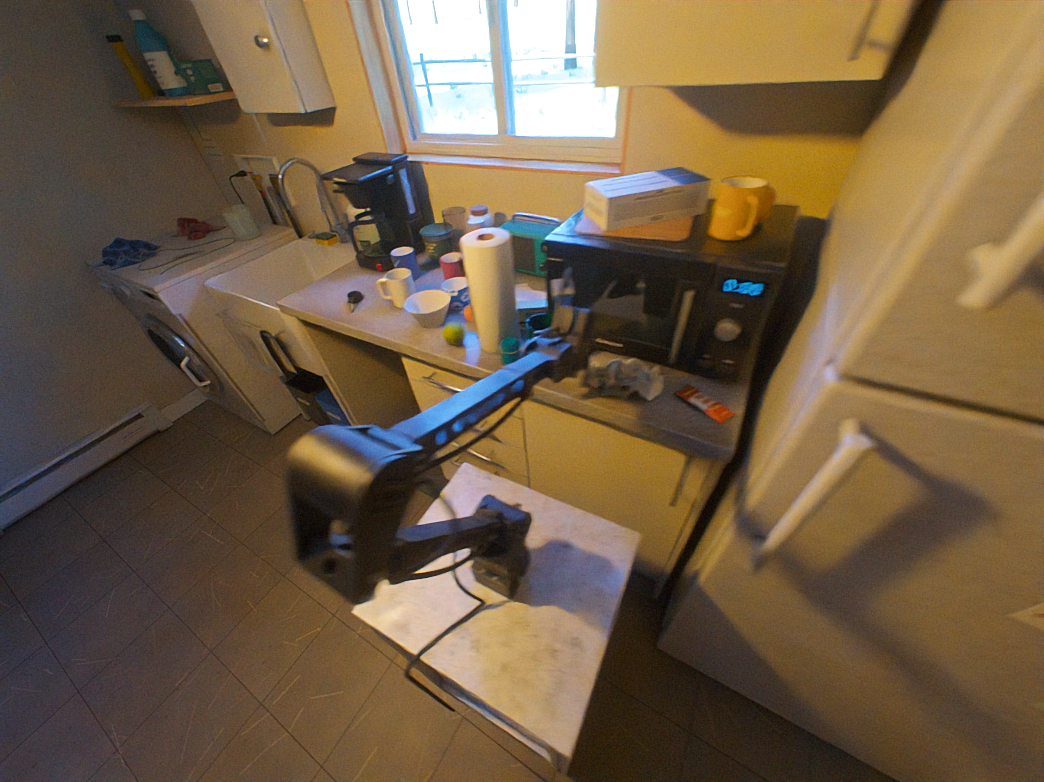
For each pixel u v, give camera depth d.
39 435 1.835
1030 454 0.389
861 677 0.784
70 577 1.629
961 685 0.653
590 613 0.701
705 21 0.605
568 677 0.635
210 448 2.108
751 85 0.844
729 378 0.839
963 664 0.619
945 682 0.668
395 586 0.763
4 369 1.683
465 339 1.066
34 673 1.376
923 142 0.405
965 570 0.510
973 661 0.605
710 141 0.941
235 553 1.650
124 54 1.604
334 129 1.489
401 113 1.408
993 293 0.285
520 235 1.208
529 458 1.204
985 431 0.396
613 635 1.324
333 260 1.831
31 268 1.663
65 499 1.931
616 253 0.786
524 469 1.265
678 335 0.786
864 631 0.689
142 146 1.839
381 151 1.445
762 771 1.063
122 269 1.662
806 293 0.778
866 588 0.620
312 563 0.343
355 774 1.121
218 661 1.359
